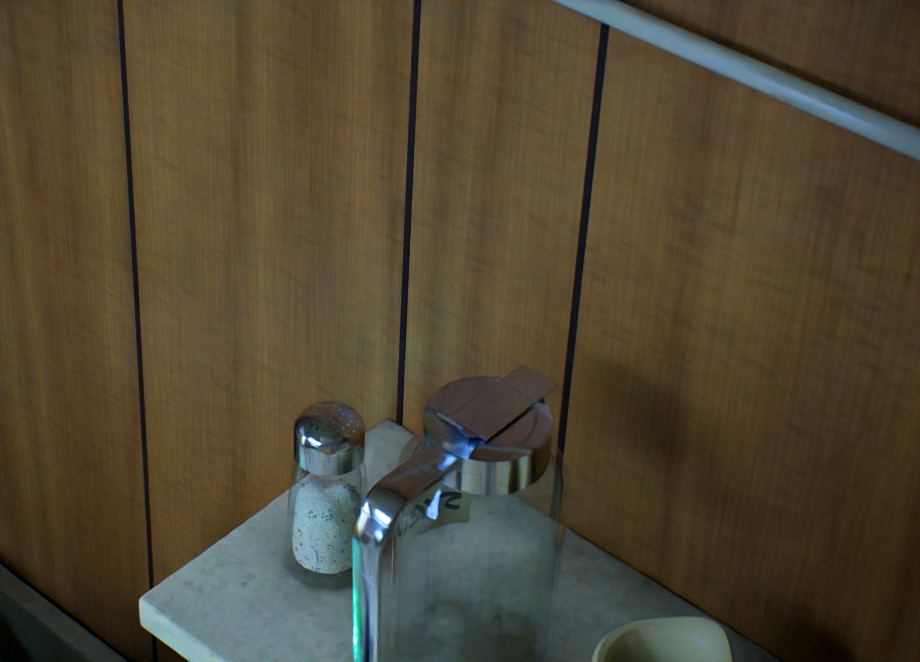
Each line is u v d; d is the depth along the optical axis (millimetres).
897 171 818
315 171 1067
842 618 948
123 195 1199
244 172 1110
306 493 1007
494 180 977
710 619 1005
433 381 1077
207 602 1009
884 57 798
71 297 1290
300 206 1089
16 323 1352
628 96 896
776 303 891
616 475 1011
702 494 975
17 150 1257
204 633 993
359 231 1064
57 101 1203
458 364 1057
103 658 1443
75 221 1248
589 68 904
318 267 1102
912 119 802
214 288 1177
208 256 1168
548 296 987
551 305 989
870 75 806
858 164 829
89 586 1443
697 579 1004
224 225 1144
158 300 1223
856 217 841
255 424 1210
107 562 1410
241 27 1057
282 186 1092
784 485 936
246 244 1137
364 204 1052
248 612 1004
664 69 876
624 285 949
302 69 1038
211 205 1144
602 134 916
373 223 1053
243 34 1058
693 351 937
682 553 1003
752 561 972
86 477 1378
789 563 956
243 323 1173
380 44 990
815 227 858
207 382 1226
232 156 1111
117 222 1216
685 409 957
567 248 964
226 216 1139
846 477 908
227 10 1059
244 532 1047
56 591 1481
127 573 1397
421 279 1047
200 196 1147
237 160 1109
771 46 832
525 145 953
